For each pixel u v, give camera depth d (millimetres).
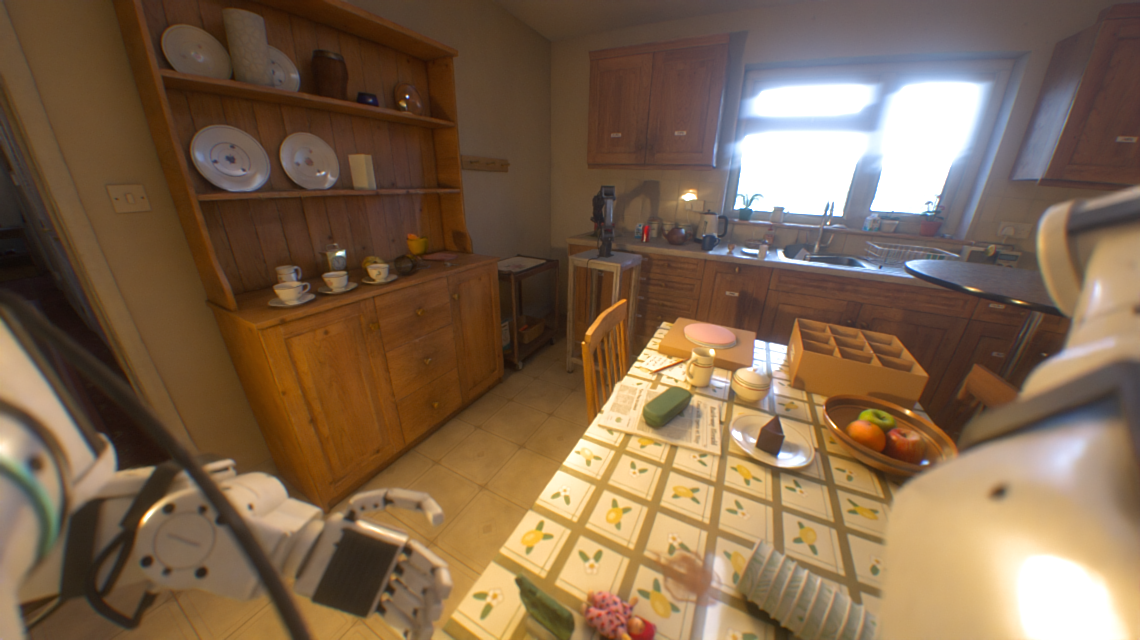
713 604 447
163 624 922
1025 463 108
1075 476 89
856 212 2269
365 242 1661
